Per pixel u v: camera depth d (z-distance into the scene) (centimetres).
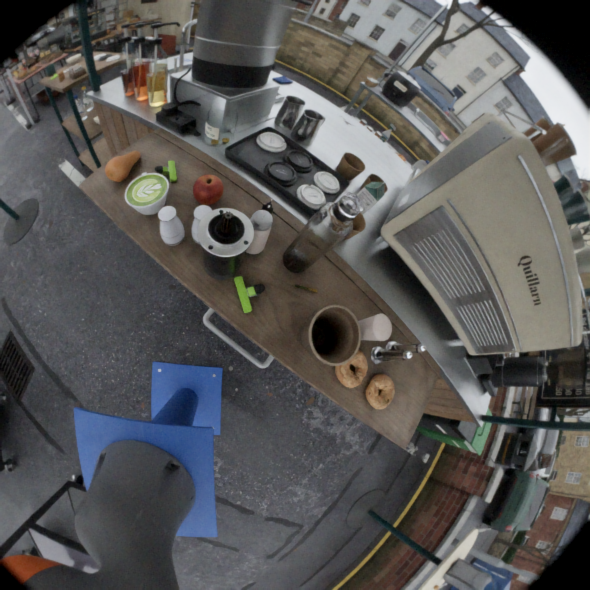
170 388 113.9
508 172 17.5
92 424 30.9
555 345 26.6
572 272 15.5
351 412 47.1
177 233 37.6
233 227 30.8
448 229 35.9
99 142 106.6
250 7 13.7
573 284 16.2
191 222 42.9
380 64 158.5
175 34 134.2
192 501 32.3
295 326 46.2
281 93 62.3
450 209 32.4
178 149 44.4
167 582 9.2
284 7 14.8
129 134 54.2
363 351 50.5
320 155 58.8
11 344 76.8
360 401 48.3
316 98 68.9
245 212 47.0
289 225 50.3
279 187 49.3
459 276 42.1
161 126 43.9
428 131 131.2
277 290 46.3
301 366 45.2
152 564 10.6
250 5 13.1
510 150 14.6
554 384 39.8
